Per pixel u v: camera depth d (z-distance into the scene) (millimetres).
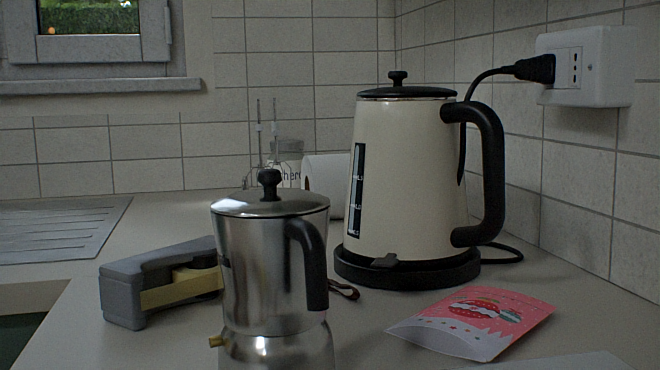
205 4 1316
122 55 1386
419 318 553
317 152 1409
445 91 676
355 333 566
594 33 621
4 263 810
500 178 639
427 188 676
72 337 571
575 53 657
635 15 624
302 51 1366
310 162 995
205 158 1360
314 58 1373
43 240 929
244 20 1330
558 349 523
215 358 521
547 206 808
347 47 1384
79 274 765
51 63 1371
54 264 811
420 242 678
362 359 513
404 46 1344
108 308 598
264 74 1357
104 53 1377
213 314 621
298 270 429
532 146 837
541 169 817
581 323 577
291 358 432
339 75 1391
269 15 1339
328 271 755
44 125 1283
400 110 672
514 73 691
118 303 586
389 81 1416
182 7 1416
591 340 539
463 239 676
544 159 809
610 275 686
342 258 752
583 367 329
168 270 646
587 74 636
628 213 651
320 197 452
